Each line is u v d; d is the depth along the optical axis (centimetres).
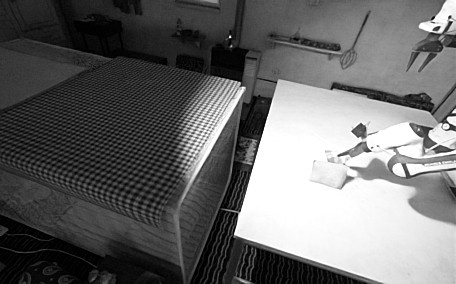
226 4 274.1
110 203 76.1
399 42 245.2
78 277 138.6
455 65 242.8
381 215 99.5
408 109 181.7
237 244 92.8
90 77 136.8
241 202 193.8
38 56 152.8
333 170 107.1
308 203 101.0
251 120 290.0
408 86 269.2
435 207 105.8
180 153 93.9
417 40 239.4
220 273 148.7
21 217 164.1
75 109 110.2
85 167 81.3
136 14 316.7
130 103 119.0
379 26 241.8
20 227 158.5
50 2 274.6
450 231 96.3
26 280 122.3
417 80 262.5
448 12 89.8
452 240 93.0
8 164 83.1
